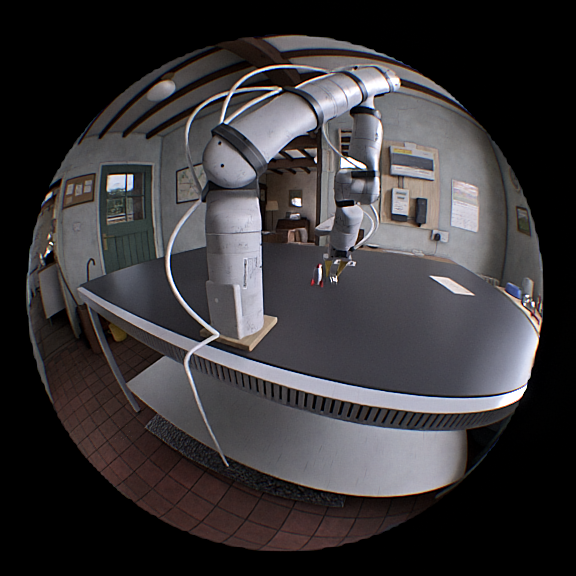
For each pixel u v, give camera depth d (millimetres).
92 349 1448
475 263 1323
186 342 344
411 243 1536
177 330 375
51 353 1105
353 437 735
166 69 528
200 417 821
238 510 526
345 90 223
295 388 256
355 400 231
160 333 365
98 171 1395
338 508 534
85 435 569
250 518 487
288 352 326
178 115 1560
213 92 1272
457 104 544
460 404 187
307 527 437
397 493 419
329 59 754
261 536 370
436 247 1413
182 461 739
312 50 615
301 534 391
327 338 364
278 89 219
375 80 217
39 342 1087
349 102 247
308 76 1039
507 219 990
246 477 704
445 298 546
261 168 257
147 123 1518
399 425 221
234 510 522
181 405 871
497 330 335
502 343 281
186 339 353
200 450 816
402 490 424
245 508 543
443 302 515
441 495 319
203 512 468
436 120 1000
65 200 1059
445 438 599
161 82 612
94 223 1595
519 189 488
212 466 738
